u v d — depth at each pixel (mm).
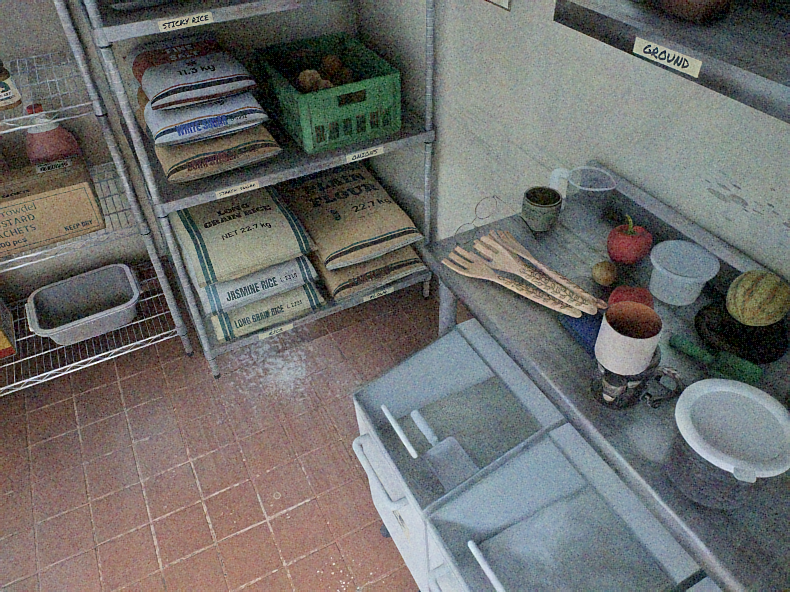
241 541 1752
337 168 2438
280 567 1695
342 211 2207
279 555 1720
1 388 2002
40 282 2350
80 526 1801
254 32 2164
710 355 1008
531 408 1208
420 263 2336
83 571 1700
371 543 1737
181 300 2544
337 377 2205
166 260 2550
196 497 1862
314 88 1872
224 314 2104
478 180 1892
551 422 1182
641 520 1027
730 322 1014
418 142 1994
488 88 1681
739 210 1102
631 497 1059
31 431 2064
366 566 1688
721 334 1061
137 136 1567
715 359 1006
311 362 2263
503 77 1603
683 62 831
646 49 879
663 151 1212
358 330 2381
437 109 1976
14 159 2048
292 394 2151
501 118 1673
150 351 2328
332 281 2222
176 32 2046
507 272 1223
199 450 1989
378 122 1931
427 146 2030
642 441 918
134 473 1930
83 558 1728
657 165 1238
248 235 1969
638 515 1034
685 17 895
